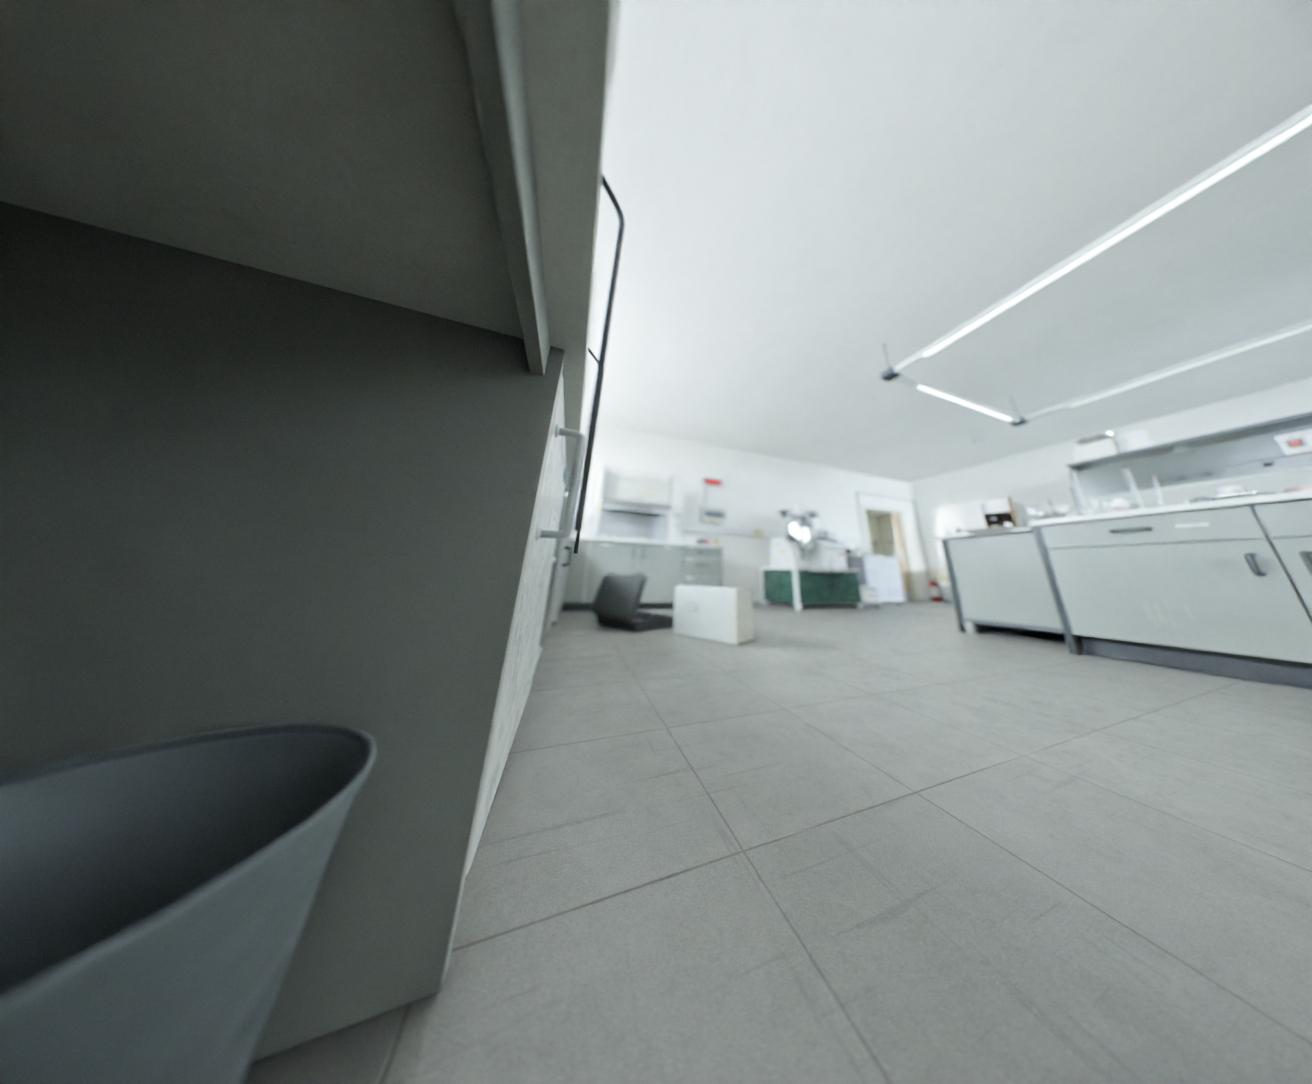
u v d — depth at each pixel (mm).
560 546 1349
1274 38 1084
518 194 216
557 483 648
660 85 1220
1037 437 4076
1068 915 315
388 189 258
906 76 1184
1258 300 2068
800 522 3712
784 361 2759
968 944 288
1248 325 2266
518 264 266
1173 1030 235
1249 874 365
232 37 186
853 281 2004
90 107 216
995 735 684
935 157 1409
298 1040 218
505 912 306
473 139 227
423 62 193
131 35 186
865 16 1060
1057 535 1602
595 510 3031
